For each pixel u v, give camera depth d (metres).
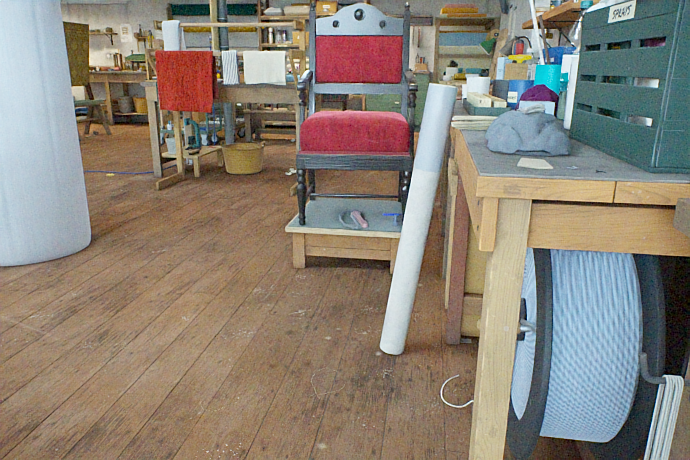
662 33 0.746
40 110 2.662
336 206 3.057
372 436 1.516
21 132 2.621
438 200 4.178
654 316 0.937
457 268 1.929
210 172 5.186
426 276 2.669
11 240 2.725
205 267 2.764
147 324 2.155
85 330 2.103
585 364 0.986
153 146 4.852
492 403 0.883
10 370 1.826
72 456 1.429
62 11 9.218
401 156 2.551
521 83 1.837
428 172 1.727
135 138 7.497
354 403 1.663
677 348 1.317
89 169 5.287
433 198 1.770
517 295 0.823
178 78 4.176
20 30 2.527
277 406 1.645
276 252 2.992
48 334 2.070
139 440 1.492
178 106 4.223
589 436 1.089
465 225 1.879
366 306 2.332
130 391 1.714
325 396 1.696
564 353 0.988
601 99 0.966
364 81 2.996
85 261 2.835
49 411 1.613
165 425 1.554
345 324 2.168
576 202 0.801
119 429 1.536
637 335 0.970
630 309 0.982
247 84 4.546
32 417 1.585
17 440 1.488
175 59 4.145
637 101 0.818
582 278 1.013
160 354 1.935
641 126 0.801
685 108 0.739
